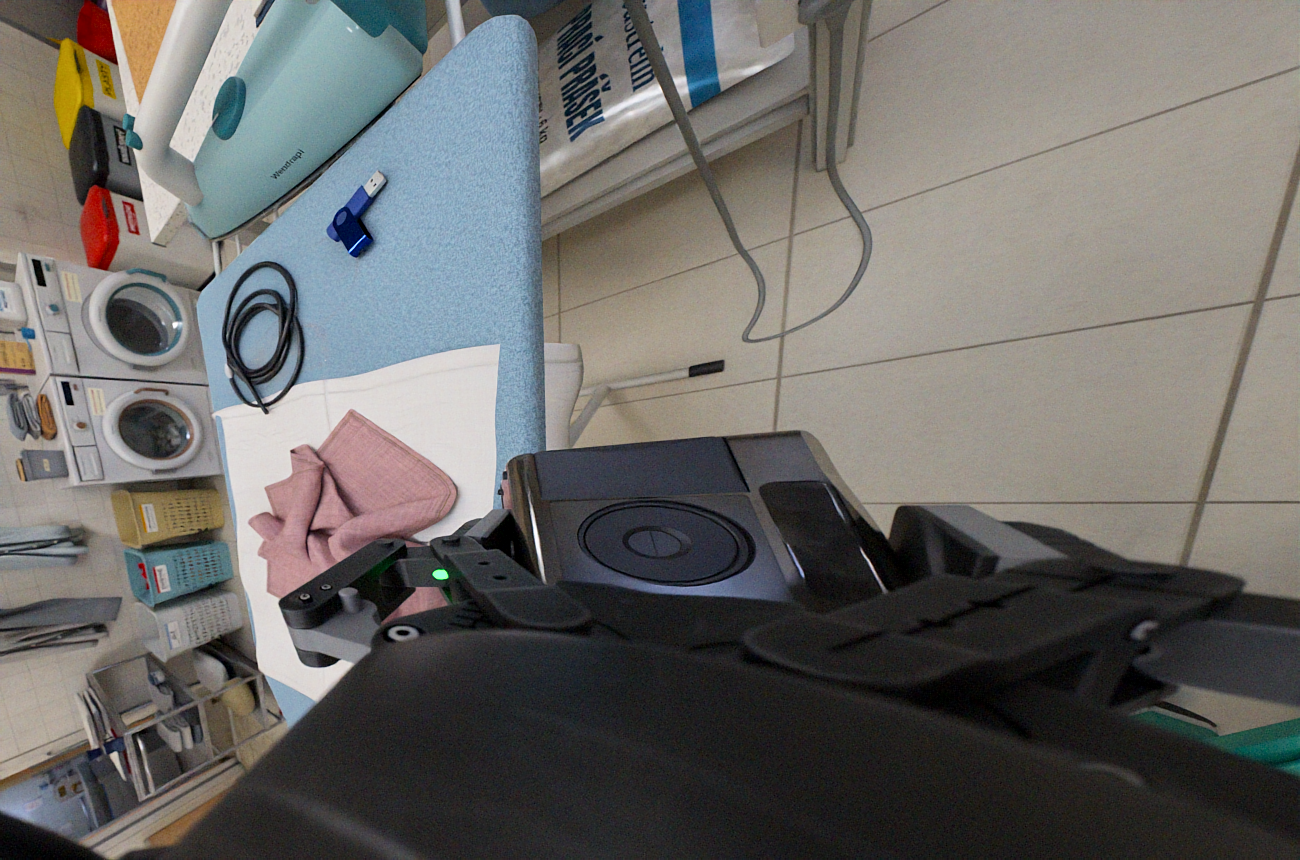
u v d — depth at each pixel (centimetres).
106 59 153.2
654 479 11.0
